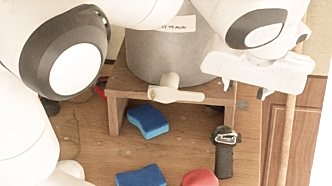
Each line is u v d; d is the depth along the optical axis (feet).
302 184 6.641
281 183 6.139
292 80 3.932
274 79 3.953
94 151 5.046
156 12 2.739
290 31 3.599
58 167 4.614
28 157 2.715
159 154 5.014
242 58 3.859
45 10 2.374
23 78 2.378
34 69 2.306
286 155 5.997
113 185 4.735
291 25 3.543
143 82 4.925
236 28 3.289
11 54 2.385
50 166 2.860
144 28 2.835
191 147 5.080
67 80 2.353
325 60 5.751
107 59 6.080
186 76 4.799
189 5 4.455
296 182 6.636
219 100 4.758
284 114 6.159
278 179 6.139
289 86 3.975
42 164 2.803
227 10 3.311
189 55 4.695
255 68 3.849
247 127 5.282
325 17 5.507
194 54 4.701
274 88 4.011
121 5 2.598
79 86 2.416
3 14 2.414
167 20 2.844
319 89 5.938
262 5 3.301
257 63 3.858
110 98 4.975
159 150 5.053
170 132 5.234
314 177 8.111
